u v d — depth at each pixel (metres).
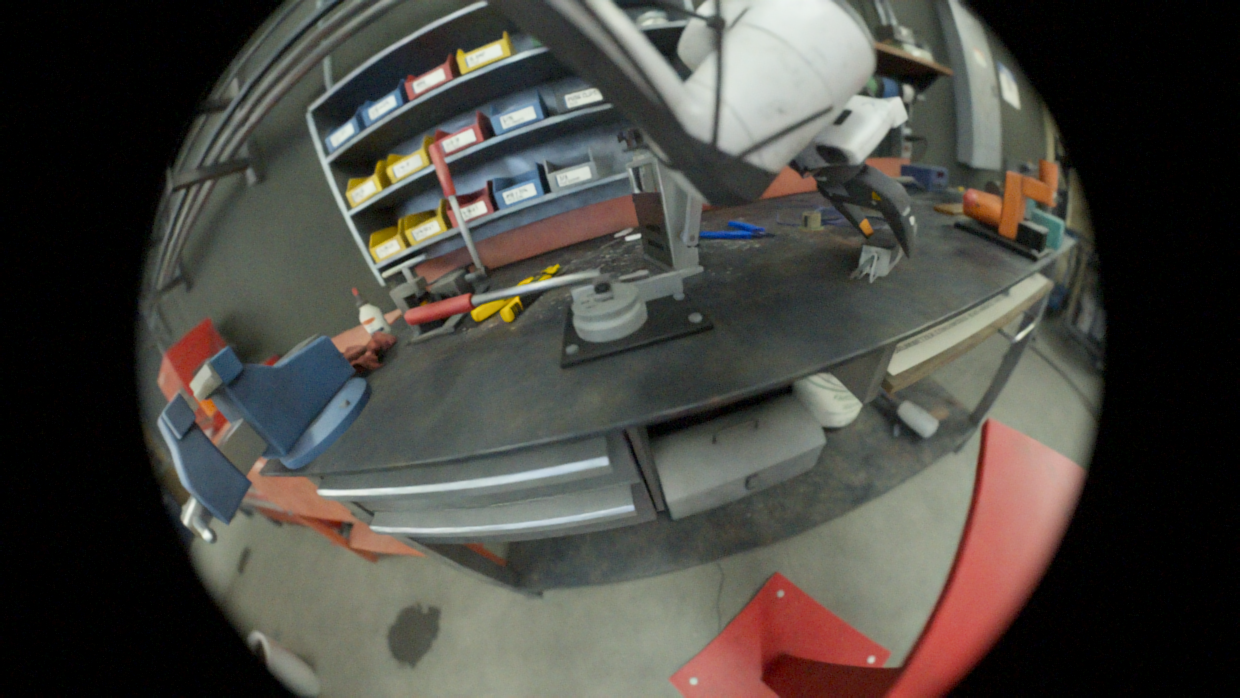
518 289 0.326
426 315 0.323
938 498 0.581
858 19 0.074
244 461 0.145
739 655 0.470
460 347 0.376
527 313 0.417
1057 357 0.559
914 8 0.314
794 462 0.671
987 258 0.227
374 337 0.468
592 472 0.239
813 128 0.134
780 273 0.327
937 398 0.730
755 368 0.204
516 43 0.479
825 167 0.219
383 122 0.406
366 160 0.541
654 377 0.226
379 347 0.417
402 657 0.505
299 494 0.473
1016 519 0.050
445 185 0.450
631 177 0.403
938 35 0.352
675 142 0.144
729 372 0.209
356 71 0.324
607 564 0.664
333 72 0.392
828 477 0.692
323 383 0.274
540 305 0.431
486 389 0.270
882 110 0.135
